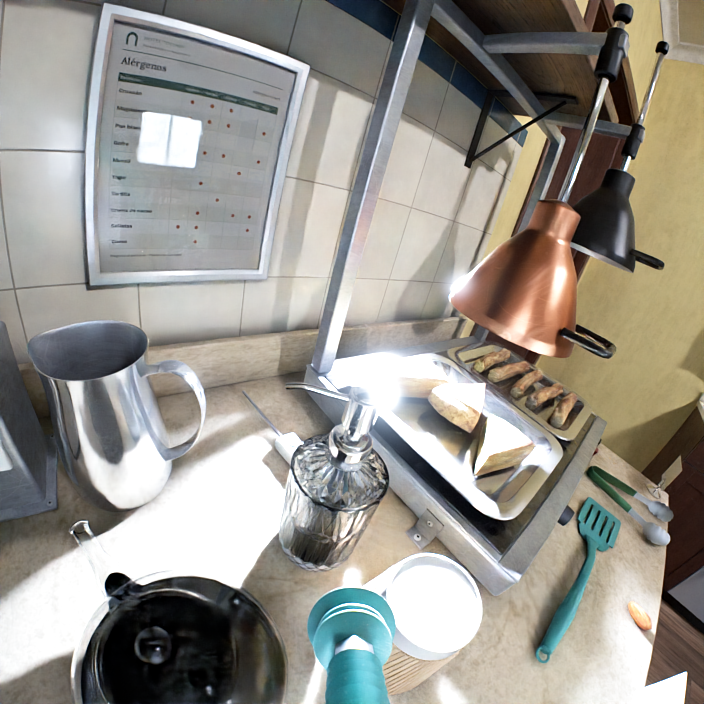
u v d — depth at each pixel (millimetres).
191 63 242
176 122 271
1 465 178
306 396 514
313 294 533
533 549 282
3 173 190
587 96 365
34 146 198
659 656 787
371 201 363
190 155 300
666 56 964
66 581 183
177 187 312
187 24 210
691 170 1071
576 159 272
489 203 696
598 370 1660
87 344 249
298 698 171
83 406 193
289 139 350
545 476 362
